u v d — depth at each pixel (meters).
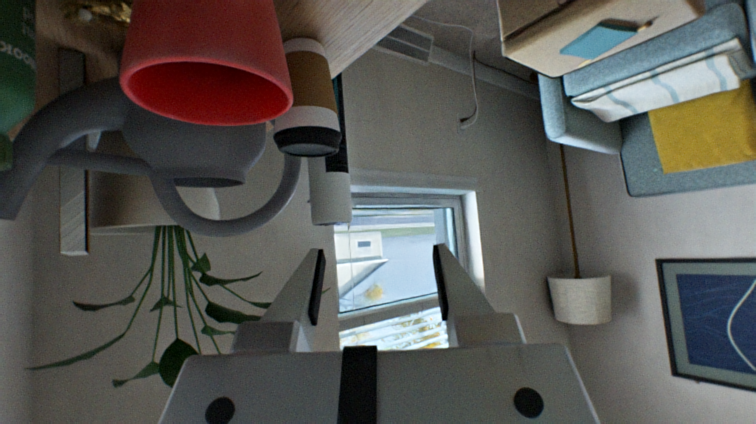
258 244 1.207
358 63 1.562
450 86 1.932
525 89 2.395
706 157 1.638
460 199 2.015
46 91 0.406
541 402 0.076
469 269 1.987
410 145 1.696
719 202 1.797
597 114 1.696
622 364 2.147
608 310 2.023
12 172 0.277
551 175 2.484
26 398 0.778
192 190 0.495
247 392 0.082
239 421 0.077
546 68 1.329
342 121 1.125
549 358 0.085
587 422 0.074
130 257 0.986
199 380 0.085
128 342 0.961
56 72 0.369
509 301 2.030
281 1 0.291
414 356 0.087
